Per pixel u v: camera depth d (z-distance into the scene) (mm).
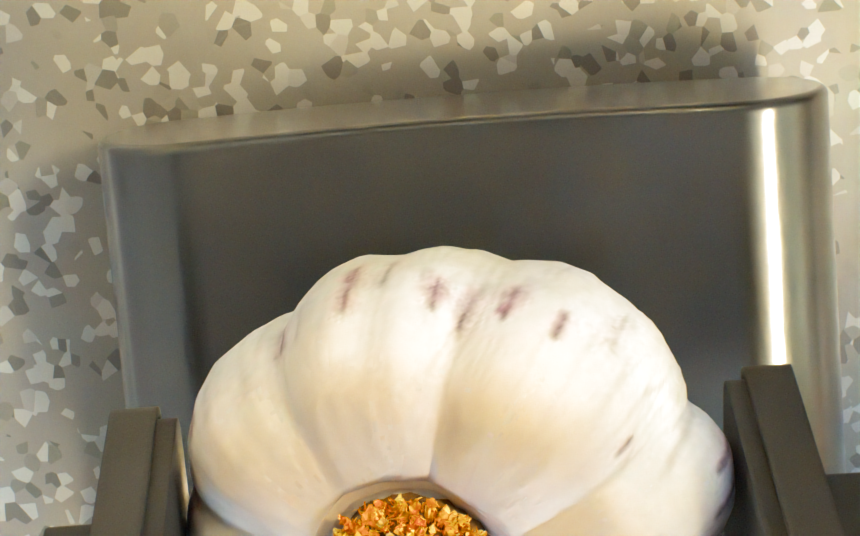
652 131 314
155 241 318
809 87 318
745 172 313
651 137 314
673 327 319
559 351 245
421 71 338
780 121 312
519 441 242
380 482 249
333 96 339
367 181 319
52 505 353
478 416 243
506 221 319
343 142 318
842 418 327
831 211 321
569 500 245
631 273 319
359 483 250
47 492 352
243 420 254
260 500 253
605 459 244
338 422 248
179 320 320
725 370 319
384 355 246
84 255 345
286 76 339
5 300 346
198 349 321
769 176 313
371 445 247
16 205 343
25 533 353
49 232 344
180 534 263
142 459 258
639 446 247
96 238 344
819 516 241
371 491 251
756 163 312
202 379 322
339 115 328
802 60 337
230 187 317
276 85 339
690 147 314
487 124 317
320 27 337
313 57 338
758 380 264
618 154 316
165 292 320
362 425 247
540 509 245
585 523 245
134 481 254
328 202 319
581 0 336
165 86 339
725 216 314
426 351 247
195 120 334
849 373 346
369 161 318
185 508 270
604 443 244
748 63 337
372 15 337
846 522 254
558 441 242
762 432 255
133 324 324
